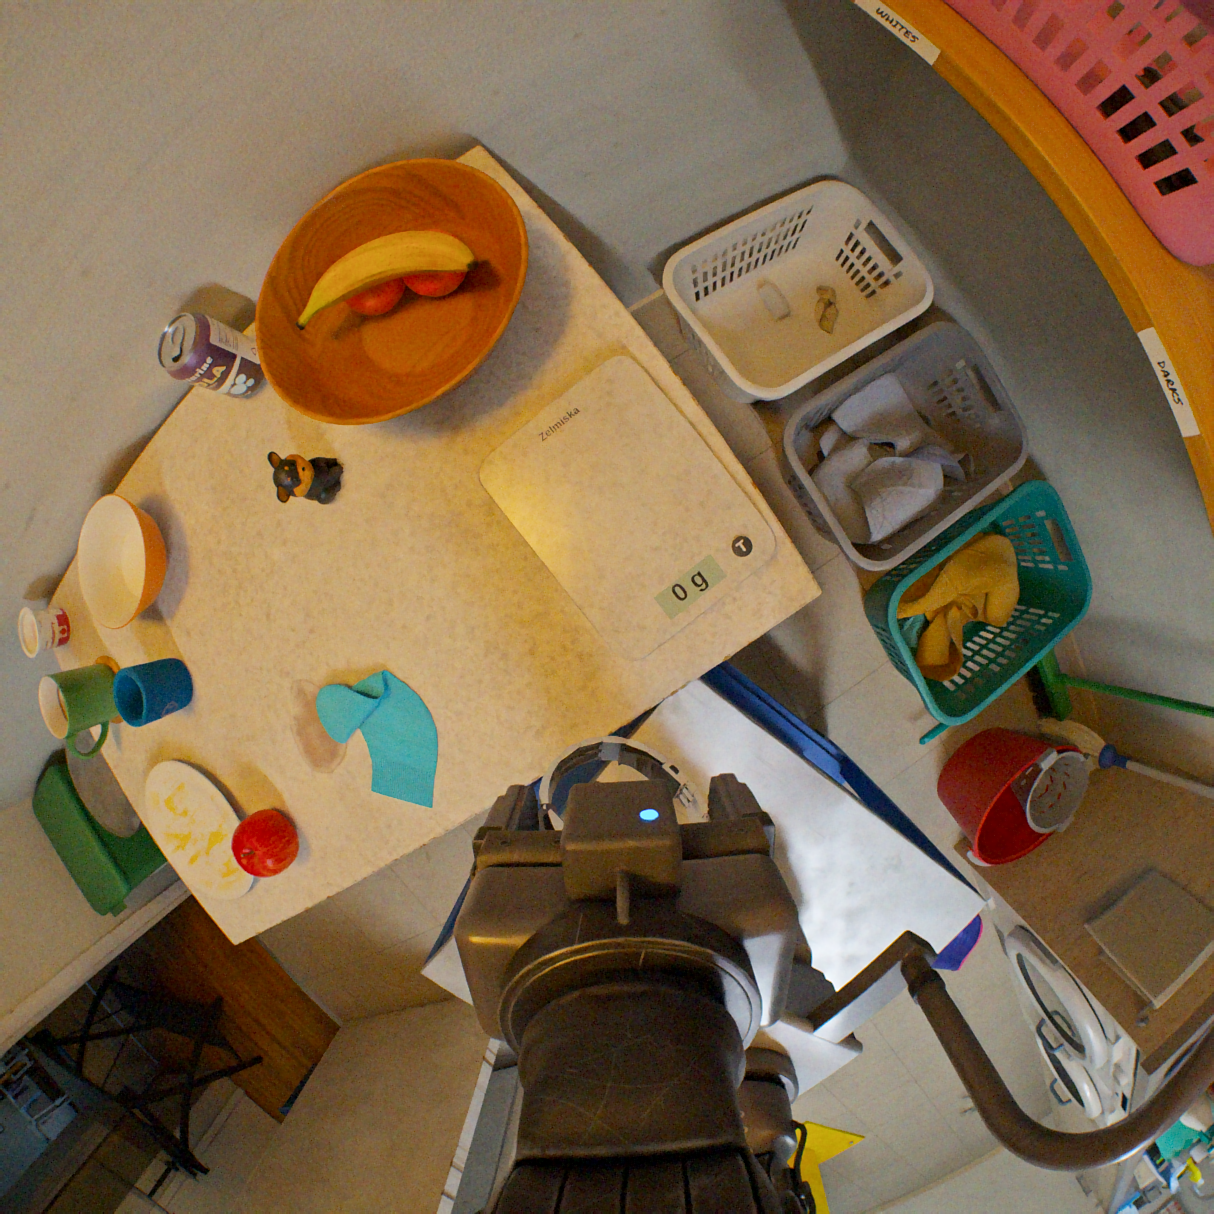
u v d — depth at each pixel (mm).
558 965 105
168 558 472
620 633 438
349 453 448
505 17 265
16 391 257
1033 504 948
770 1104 312
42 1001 573
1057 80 177
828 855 523
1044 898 880
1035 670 1112
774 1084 337
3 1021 427
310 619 471
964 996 1325
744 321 1103
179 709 475
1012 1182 1217
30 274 188
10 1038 418
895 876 524
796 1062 370
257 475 455
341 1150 809
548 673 465
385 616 466
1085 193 220
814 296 1083
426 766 481
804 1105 1422
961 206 661
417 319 419
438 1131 839
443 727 477
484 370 433
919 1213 1395
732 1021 98
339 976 1423
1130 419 611
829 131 679
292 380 368
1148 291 227
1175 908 540
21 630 433
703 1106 69
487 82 337
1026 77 203
